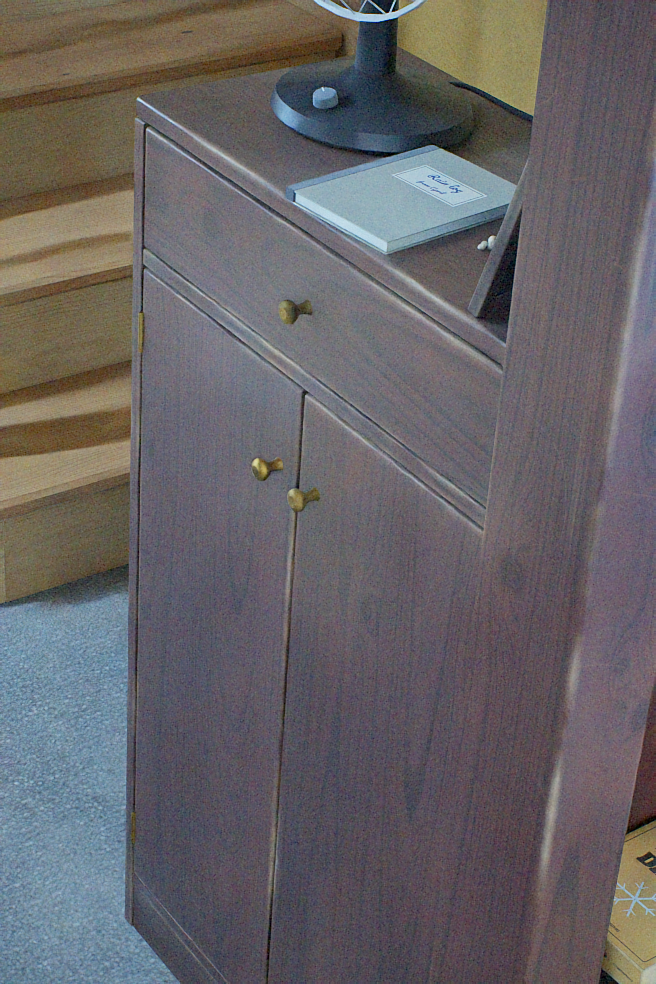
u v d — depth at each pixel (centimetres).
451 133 187.8
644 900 181.3
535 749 159.4
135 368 210.2
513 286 146.6
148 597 221.8
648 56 129.2
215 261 191.1
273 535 195.6
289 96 191.1
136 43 340.4
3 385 316.9
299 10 358.5
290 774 205.4
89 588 308.6
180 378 202.7
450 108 190.5
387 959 198.8
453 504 170.2
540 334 145.5
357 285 172.6
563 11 134.6
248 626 204.5
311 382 182.9
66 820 265.3
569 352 143.3
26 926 249.0
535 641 155.7
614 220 135.8
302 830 206.4
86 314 319.6
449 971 179.2
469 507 167.7
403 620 180.4
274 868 214.5
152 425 210.4
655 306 138.2
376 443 176.7
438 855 185.9
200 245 192.6
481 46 325.4
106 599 306.6
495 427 161.7
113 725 282.0
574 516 147.7
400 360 170.2
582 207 138.2
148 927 246.0
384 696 186.4
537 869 163.6
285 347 184.8
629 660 156.1
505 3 317.9
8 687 287.6
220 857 223.9
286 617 197.7
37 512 299.5
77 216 327.9
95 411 314.8
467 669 164.4
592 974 174.9
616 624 152.9
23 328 314.0
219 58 339.0
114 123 336.4
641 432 143.8
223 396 196.5
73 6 351.0
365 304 172.3
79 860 259.2
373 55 189.0
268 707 205.5
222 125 190.6
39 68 328.5
